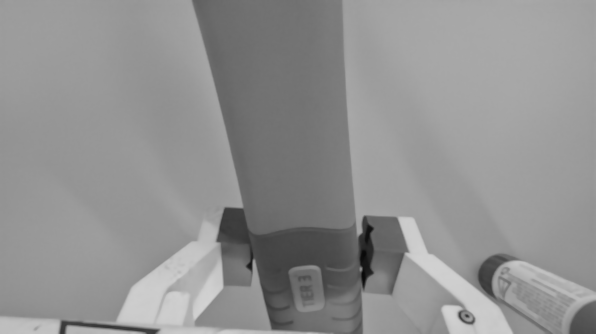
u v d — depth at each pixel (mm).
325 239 88
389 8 215
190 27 220
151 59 221
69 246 224
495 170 214
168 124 221
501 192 213
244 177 80
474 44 213
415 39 215
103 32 222
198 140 220
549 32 212
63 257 224
